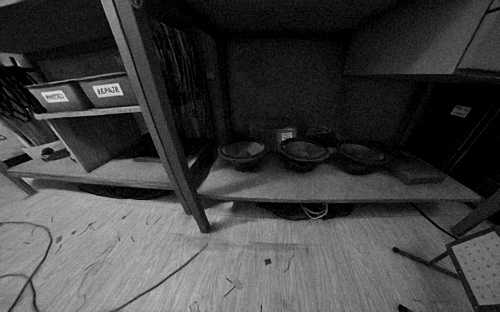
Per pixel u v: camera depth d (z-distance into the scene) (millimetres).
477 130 529
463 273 278
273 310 355
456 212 592
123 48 296
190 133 958
